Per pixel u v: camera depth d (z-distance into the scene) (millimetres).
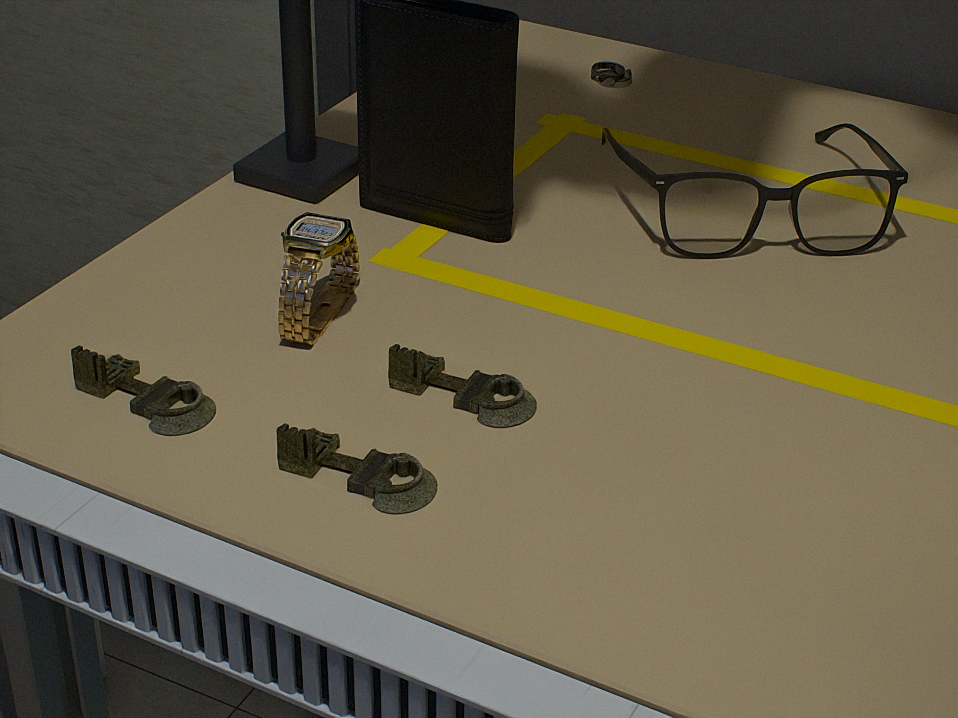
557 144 1002
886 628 631
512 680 607
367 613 637
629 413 754
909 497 703
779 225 917
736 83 1091
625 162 903
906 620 635
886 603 644
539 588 647
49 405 749
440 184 885
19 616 802
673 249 878
